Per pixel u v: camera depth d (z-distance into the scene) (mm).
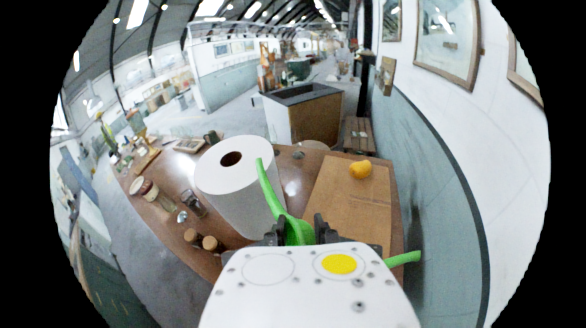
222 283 54
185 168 679
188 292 816
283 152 718
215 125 3153
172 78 6830
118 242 928
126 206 1452
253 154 315
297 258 79
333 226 435
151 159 753
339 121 1896
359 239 394
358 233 409
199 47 2586
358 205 481
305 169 628
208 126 3168
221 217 474
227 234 428
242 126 2953
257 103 3912
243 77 4749
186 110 4594
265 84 3150
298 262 74
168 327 419
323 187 549
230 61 3870
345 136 1669
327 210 478
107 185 1819
